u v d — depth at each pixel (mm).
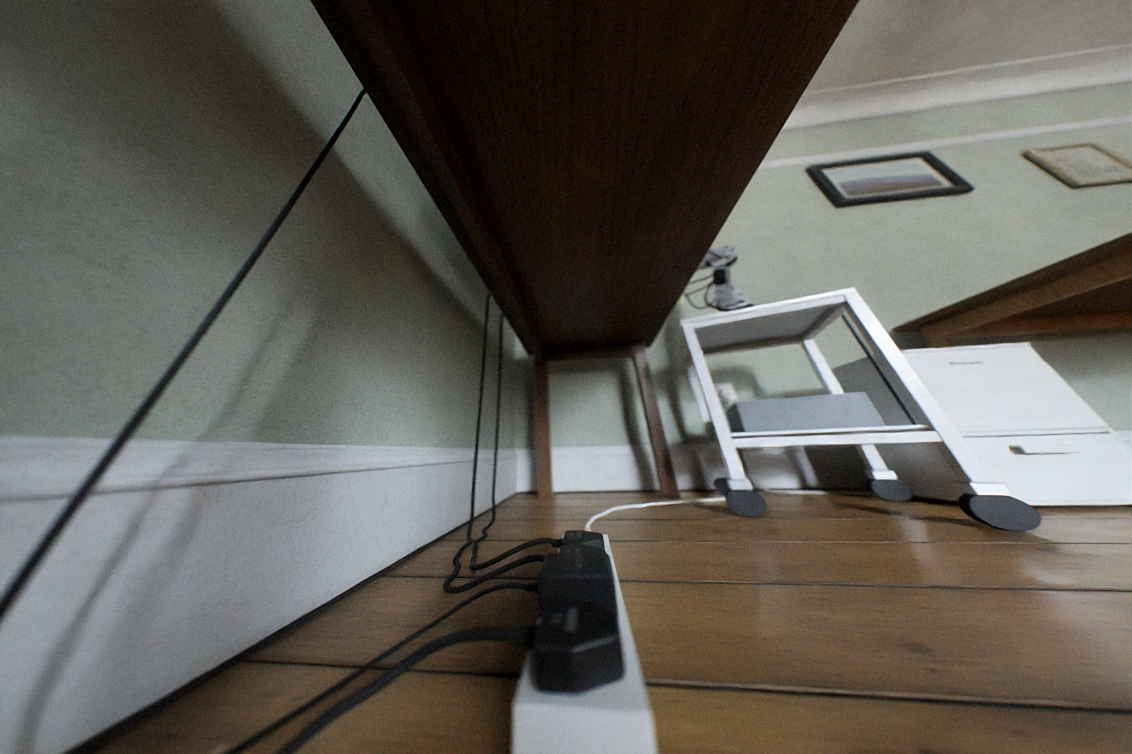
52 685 131
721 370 1123
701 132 359
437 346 573
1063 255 1169
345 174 374
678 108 333
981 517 447
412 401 469
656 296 741
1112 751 126
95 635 144
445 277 643
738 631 215
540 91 314
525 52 283
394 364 433
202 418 209
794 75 306
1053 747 128
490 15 258
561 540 319
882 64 1588
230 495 203
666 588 284
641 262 605
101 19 180
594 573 197
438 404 553
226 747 139
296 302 289
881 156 1531
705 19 264
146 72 198
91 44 175
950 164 1486
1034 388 643
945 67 1609
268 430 251
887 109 1732
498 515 642
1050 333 1034
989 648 190
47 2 161
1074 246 1182
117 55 186
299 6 330
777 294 1252
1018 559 329
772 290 1265
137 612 157
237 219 244
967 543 384
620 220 493
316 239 320
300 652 205
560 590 193
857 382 793
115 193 179
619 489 954
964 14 1411
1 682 120
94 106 174
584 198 448
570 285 681
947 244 1263
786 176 1600
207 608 185
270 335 261
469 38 272
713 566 333
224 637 192
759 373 1099
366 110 429
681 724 144
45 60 159
